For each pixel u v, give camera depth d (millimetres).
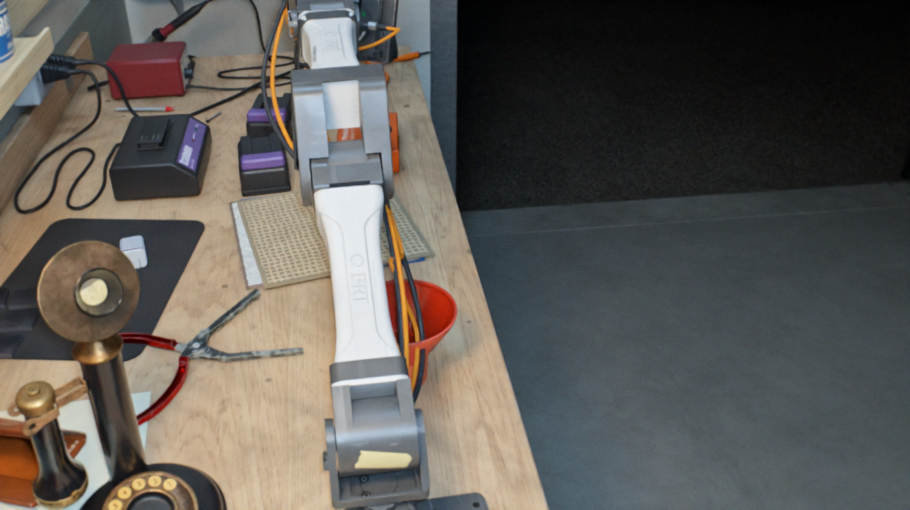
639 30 4649
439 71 2423
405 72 1762
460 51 4443
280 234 1216
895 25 4605
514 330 2447
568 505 1908
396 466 707
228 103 1647
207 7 2280
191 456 865
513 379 2269
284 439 881
